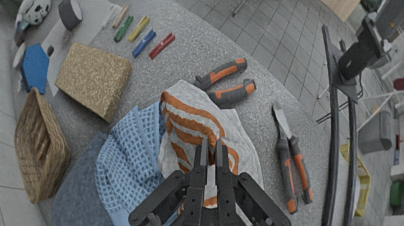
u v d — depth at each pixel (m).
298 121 0.313
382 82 1.418
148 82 0.327
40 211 0.249
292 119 0.313
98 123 0.306
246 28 1.488
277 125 0.310
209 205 0.259
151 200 0.115
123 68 0.299
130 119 0.268
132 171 0.263
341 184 0.278
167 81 0.328
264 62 1.398
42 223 0.233
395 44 0.935
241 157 0.265
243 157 0.268
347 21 1.729
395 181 1.006
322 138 0.304
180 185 0.130
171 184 0.127
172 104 0.244
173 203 0.136
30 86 0.259
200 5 1.552
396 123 1.316
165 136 0.267
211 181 0.194
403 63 0.846
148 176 0.247
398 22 0.084
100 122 0.306
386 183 1.088
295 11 1.613
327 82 1.385
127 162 0.264
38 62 0.293
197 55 0.343
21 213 0.179
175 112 0.232
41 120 0.281
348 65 0.281
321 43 1.516
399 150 1.189
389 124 0.781
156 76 0.330
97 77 0.295
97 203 0.219
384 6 0.108
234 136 0.206
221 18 1.510
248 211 0.126
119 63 0.302
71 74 0.298
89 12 0.389
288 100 0.323
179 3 1.559
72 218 0.199
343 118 1.294
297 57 1.434
